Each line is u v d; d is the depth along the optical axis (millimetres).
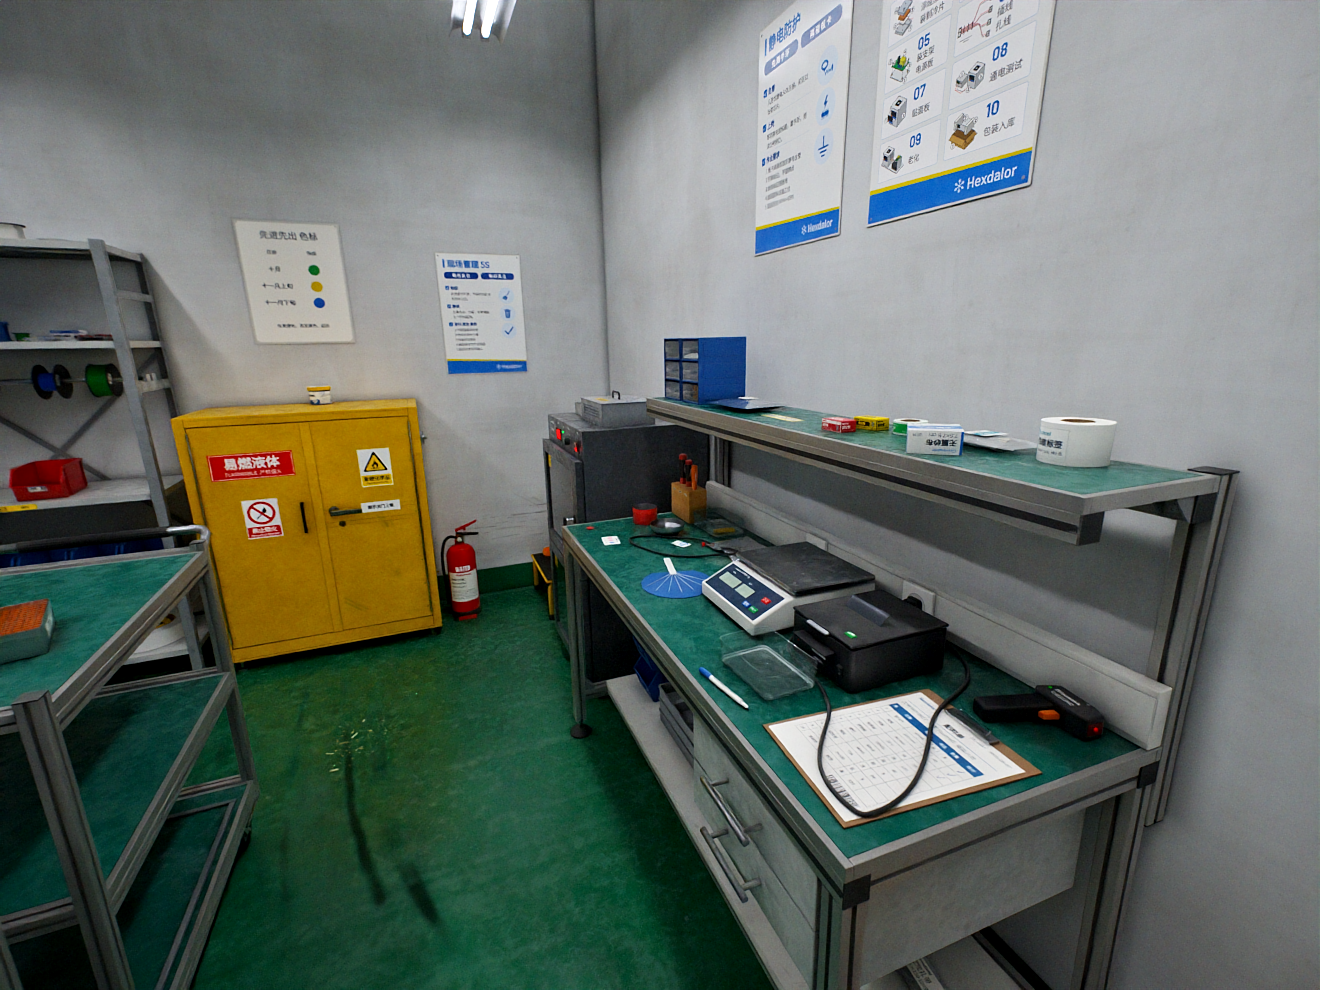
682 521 1988
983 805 821
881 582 1414
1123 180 941
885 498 1495
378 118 2832
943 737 952
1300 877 842
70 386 2506
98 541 1588
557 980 1400
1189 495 808
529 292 3244
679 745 1853
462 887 1639
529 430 3411
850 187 1491
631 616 1431
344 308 2948
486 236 3107
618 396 2360
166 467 2840
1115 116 943
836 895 752
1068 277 1031
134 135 2547
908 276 1351
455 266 3083
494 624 3141
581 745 2192
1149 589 969
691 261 2345
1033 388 1109
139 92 2524
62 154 2484
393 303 3023
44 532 2735
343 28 2714
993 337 1173
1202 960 966
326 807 1933
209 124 2623
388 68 2804
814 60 1560
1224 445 860
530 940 1492
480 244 3105
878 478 1060
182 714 1494
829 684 1106
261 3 2598
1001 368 1164
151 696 1575
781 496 1932
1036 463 925
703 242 2236
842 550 1535
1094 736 943
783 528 1781
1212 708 910
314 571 2733
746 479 2131
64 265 2559
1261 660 850
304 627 2772
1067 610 1097
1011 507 826
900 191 1343
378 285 2982
